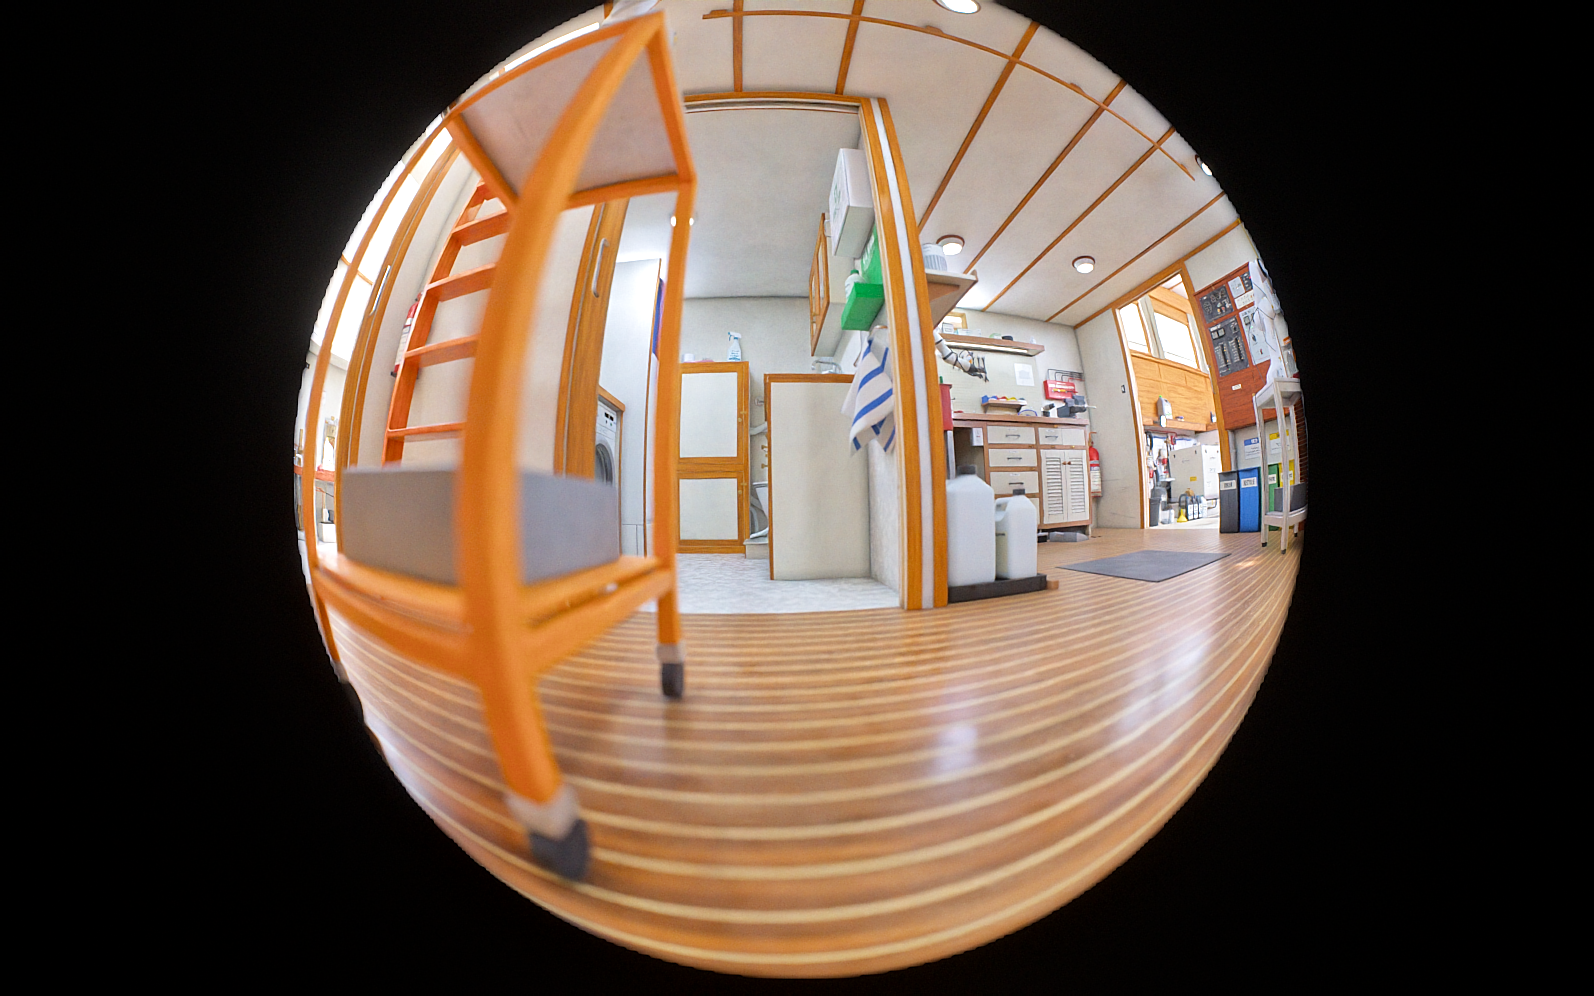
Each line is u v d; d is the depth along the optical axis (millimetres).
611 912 130
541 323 1123
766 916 162
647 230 2284
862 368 1419
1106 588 1061
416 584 236
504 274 197
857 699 574
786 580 1732
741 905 174
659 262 2480
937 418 1176
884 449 1456
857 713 526
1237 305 1370
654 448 593
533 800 167
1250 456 1535
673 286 617
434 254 1108
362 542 243
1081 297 2939
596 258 1172
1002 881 164
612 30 244
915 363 1199
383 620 172
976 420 2774
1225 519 1603
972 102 1245
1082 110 1034
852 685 630
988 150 1559
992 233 2308
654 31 259
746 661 755
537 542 325
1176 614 655
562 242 1153
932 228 2341
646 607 1184
